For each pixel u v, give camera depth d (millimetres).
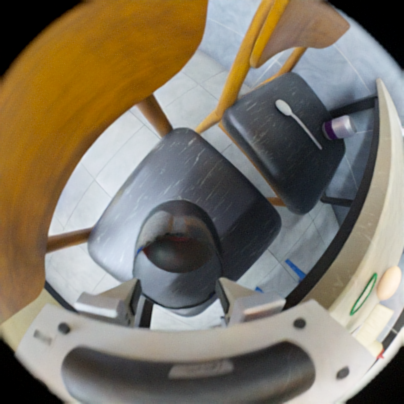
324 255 140
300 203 374
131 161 698
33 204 92
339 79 262
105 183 689
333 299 66
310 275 138
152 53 80
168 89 664
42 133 62
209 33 445
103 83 79
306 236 947
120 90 102
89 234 310
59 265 682
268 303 59
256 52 102
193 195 317
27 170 66
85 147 127
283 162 343
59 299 658
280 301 59
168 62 102
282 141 333
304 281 139
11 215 59
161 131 281
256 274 913
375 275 70
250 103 309
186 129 305
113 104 112
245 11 202
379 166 83
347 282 65
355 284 62
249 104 309
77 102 74
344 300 62
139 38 56
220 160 322
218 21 328
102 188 689
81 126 100
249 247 358
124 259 311
